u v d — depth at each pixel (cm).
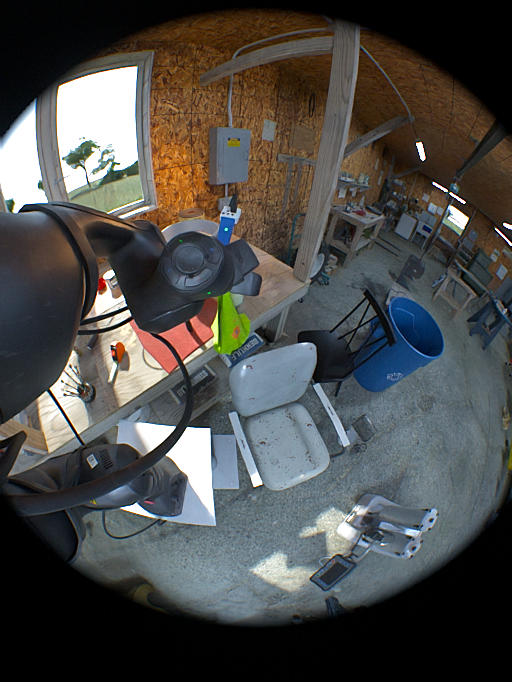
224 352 67.5
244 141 99.4
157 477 30.2
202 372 105.0
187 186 110.2
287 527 78.2
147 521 67.1
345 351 133.1
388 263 334.8
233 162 108.6
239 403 86.8
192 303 24.3
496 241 230.7
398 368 117.8
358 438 127.3
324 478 106.0
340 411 144.5
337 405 148.3
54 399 15.4
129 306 22.9
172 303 21.8
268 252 231.4
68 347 6.6
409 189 416.9
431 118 48.6
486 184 79.4
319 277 267.2
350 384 162.0
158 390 58.9
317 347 134.1
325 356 129.5
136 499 14.5
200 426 130.1
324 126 41.5
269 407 104.2
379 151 243.2
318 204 65.3
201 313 76.0
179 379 64.8
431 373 168.7
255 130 104.9
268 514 86.4
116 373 54.6
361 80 47.4
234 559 55.3
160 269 18.7
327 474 108.2
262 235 203.2
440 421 126.3
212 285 20.7
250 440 93.7
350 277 277.3
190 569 41.3
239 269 33.5
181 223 81.9
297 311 218.6
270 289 88.8
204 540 65.7
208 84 54.1
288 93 84.6
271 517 84.7
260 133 109.5
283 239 235.2
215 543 65.0
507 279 234.0
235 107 79.6
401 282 282.4
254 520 82.5
